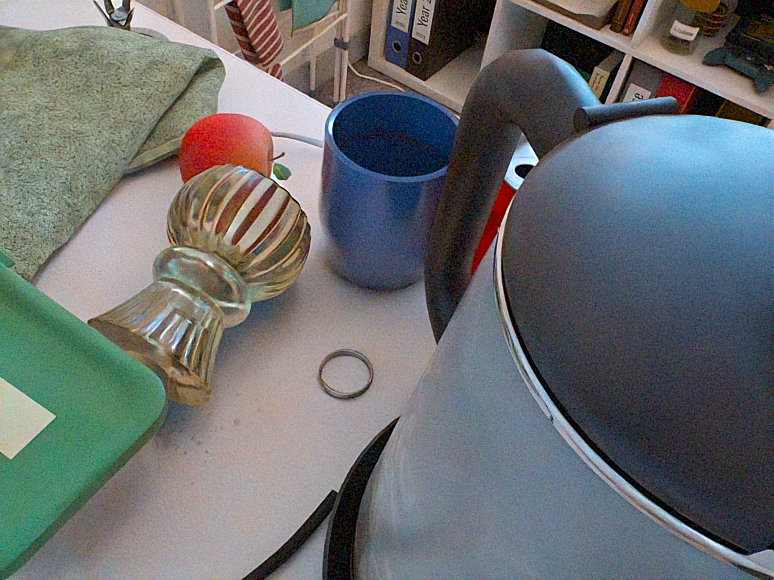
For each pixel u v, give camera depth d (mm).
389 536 212
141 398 266
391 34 1952
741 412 110
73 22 548
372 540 233
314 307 391
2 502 238
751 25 1580
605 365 116
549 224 136
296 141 482
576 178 146
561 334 120
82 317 369
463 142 244
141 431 259
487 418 141
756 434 108
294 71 1841
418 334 386
